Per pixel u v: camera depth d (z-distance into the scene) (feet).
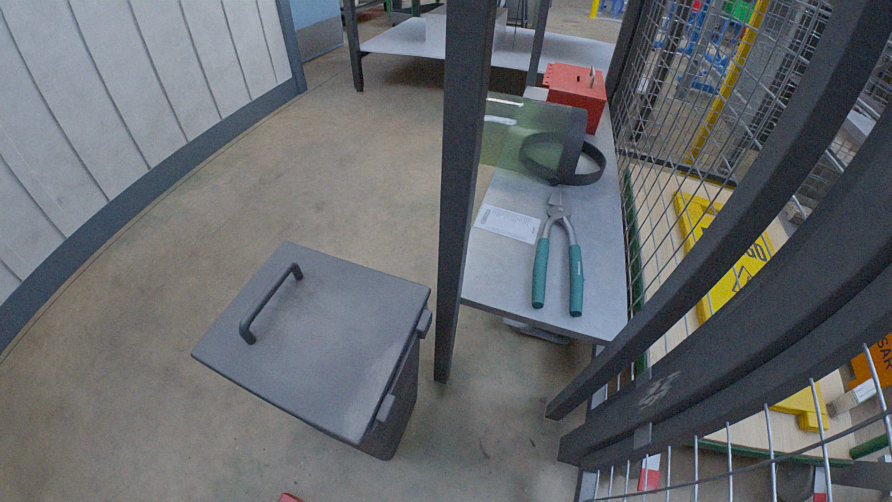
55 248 2.683
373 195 3.780
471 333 2.587
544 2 2.877
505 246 1.841
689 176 3.869
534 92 3.382
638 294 2.157
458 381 2.317
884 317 0.351
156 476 1.725
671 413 1.008
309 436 2.028
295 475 1.849
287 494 1.696
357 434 0.957
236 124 4.730
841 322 0.452
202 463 1.836
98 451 1.756
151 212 3.597
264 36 4.734
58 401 1.946
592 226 1.957
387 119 5.097
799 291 0.569
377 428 1.180
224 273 2.975
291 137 4.743
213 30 3.868
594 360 1.551
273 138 4.737
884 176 0.368
